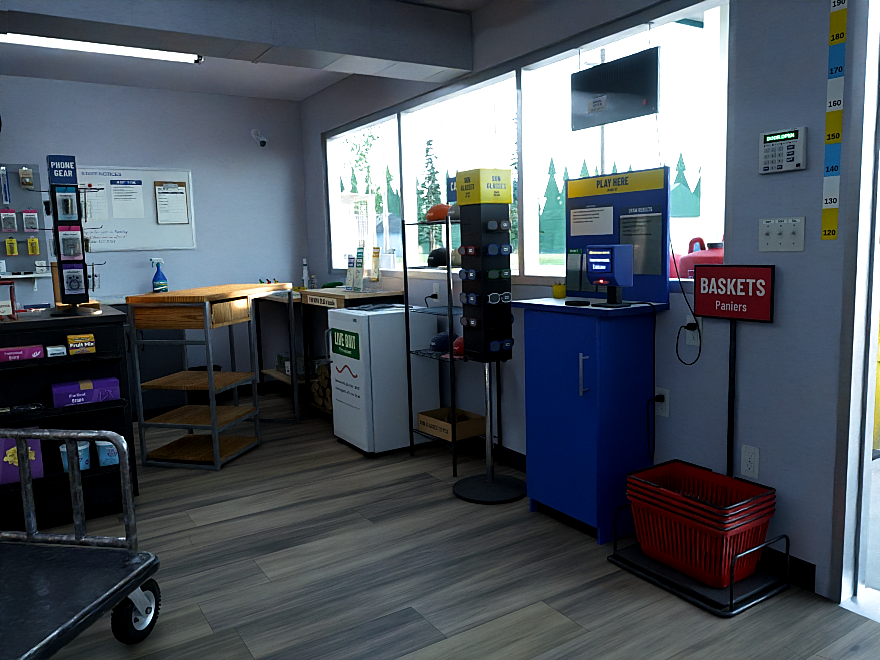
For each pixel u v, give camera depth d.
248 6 3.024
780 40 2.261
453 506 3.204
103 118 4.986
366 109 4.768
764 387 2.427
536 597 2.365
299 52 3.232
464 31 3.634
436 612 2.289
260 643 2.141
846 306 2.162
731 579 2.188
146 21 2.811
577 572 2.533
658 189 2.708
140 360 4.897
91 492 3.128
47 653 1.657
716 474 2.546
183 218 5.322
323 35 3.220
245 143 5.551
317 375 5.273
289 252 5.833
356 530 2.968
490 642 2.108
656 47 2.717
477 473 3.650
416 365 4.039
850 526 2.252
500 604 2.327
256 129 5.574
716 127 8.094
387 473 3.694
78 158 4.924
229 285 4.647
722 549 2.256
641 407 2.810
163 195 5.228
